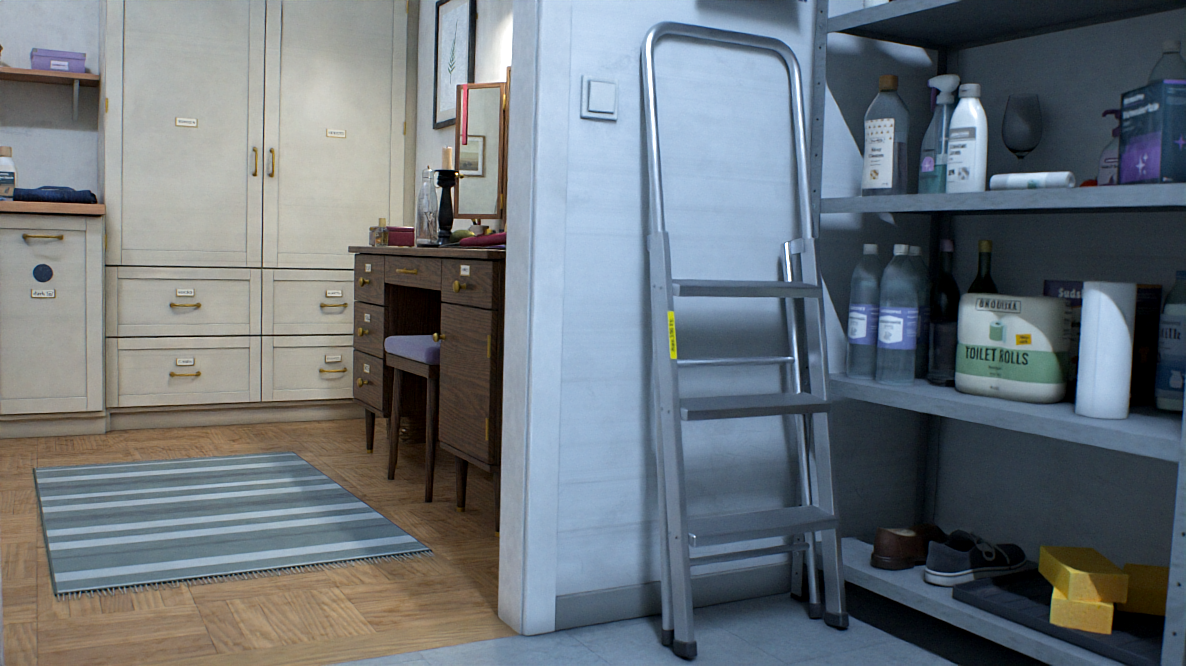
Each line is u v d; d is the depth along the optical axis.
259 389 4.237
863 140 2.334
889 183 2.143
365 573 2.363
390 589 2.258
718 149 2.147
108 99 3.876
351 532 2.678
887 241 2.393
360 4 4.313
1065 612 1.766
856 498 2.410
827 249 2.308
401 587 2.274
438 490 3.206
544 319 1.968
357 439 4.010
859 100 2.319
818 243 2.150
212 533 2.618
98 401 3.872
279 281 4.247
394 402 3.297
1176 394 1.780
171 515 2.775
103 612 2.042
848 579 2.126
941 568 1.993
